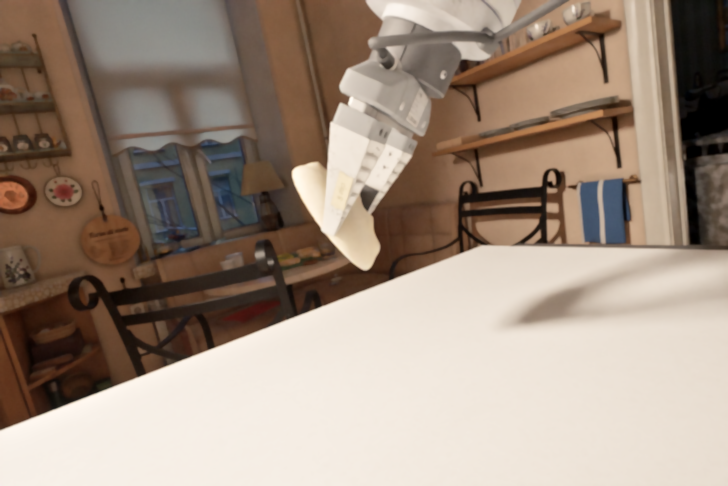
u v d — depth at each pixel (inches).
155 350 45.88
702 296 12.69
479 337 12.96
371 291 21.02
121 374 92.69
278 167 120.72
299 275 67.54
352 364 12.86
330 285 103.75
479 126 78.92
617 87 58.29
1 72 80.28
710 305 11.98
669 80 55.90
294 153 116.63
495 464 7.46
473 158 81.98
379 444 8.69
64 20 86.38
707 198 59.67
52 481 9.78
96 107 102.26
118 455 10.34
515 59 63.33
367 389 11.11
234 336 84.67
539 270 18.81
